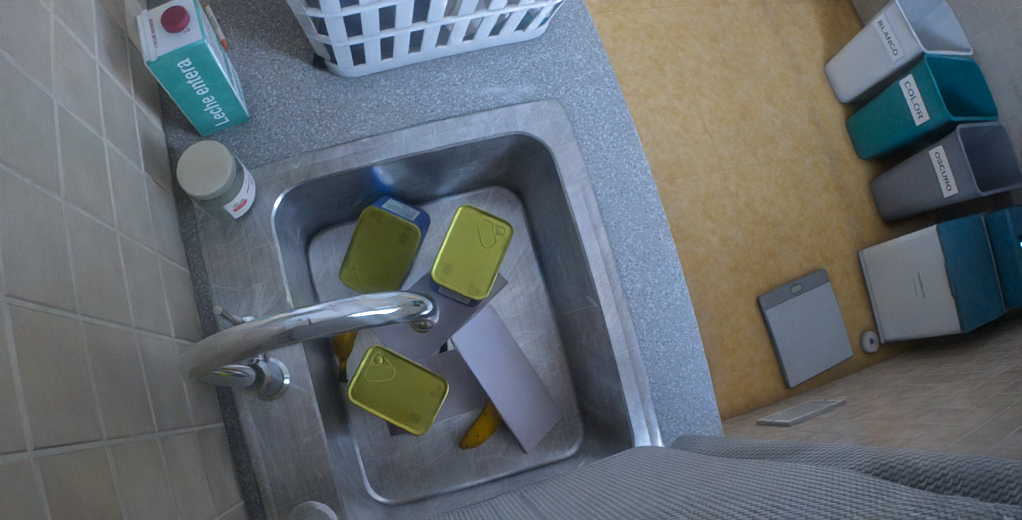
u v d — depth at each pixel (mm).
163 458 527
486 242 820
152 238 629
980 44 1158
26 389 336
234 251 734
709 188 1660
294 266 802
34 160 394
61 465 355
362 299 385
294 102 746
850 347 1614
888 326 1569
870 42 1396
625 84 1676
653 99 1674
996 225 1191
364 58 724
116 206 544
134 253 568
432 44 703
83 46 515
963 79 1276
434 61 750
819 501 198
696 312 1641
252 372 606
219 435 702
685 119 1671
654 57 1682
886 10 1257
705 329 1638
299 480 720
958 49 1250
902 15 1199
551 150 743
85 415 404
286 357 727
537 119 744
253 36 752
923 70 1206
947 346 1444
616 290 731
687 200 1658
